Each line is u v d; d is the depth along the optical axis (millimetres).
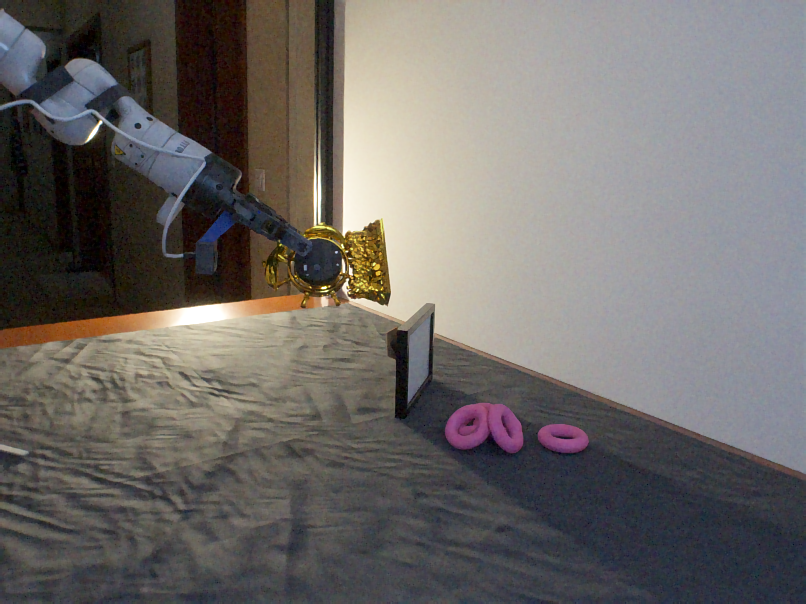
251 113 2566
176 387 1159
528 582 655
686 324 1020
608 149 1103
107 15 4439
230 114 3324
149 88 3674
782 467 911
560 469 896
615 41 1067
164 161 793
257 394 1139
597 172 1127
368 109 1681
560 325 1234
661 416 1074
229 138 3346
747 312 937
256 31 2453
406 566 677
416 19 1483
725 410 980
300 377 1229
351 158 1773
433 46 1445
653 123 1028
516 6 1234
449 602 623
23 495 784
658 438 1000
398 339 1027
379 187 1678
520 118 1259
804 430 886
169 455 904
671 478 875
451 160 1438
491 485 849
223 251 3445
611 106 1088
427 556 695
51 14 5901
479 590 642
